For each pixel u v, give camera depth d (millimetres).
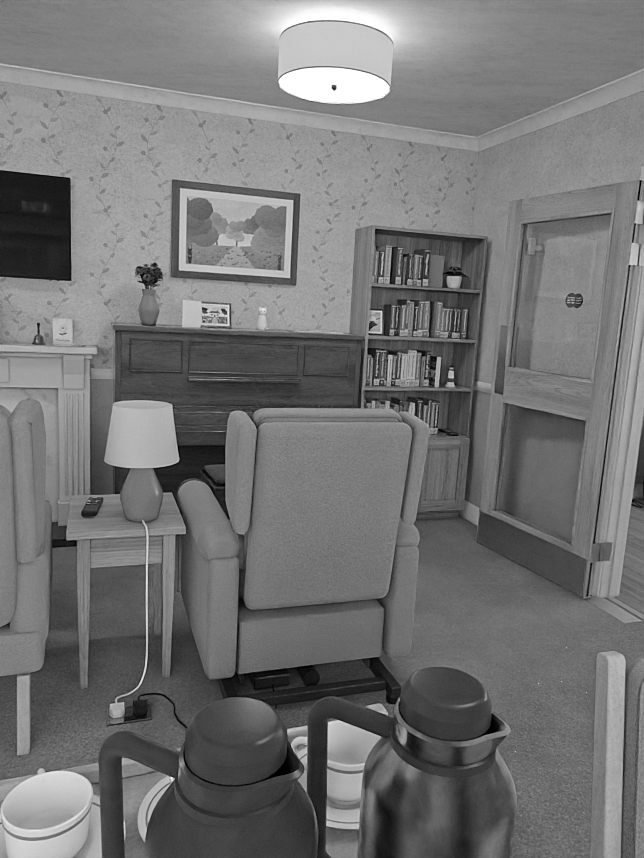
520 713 2469
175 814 468
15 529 2017
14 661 2099
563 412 3584
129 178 3956
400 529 2469
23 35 3182
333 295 4473
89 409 3961
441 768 512
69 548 3809
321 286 4436
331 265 4433
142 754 508
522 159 4155
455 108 3919
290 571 2269
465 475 4658
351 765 754
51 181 3751
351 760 834
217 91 3853
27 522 2016
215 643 2281
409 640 2528
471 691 538
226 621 2280
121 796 532
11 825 645
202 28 2973
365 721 566
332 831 748
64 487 3995
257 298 4317
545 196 3665
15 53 3431
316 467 2172
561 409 3598
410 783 518
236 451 2099
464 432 4656
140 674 2583
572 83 3404
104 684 2505
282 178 4233
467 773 514
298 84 2966
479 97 3699
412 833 506
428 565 3854
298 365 4082
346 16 2766
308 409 2244
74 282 3961
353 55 2720
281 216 4249
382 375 4427
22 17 2973
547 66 3193
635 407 3372
